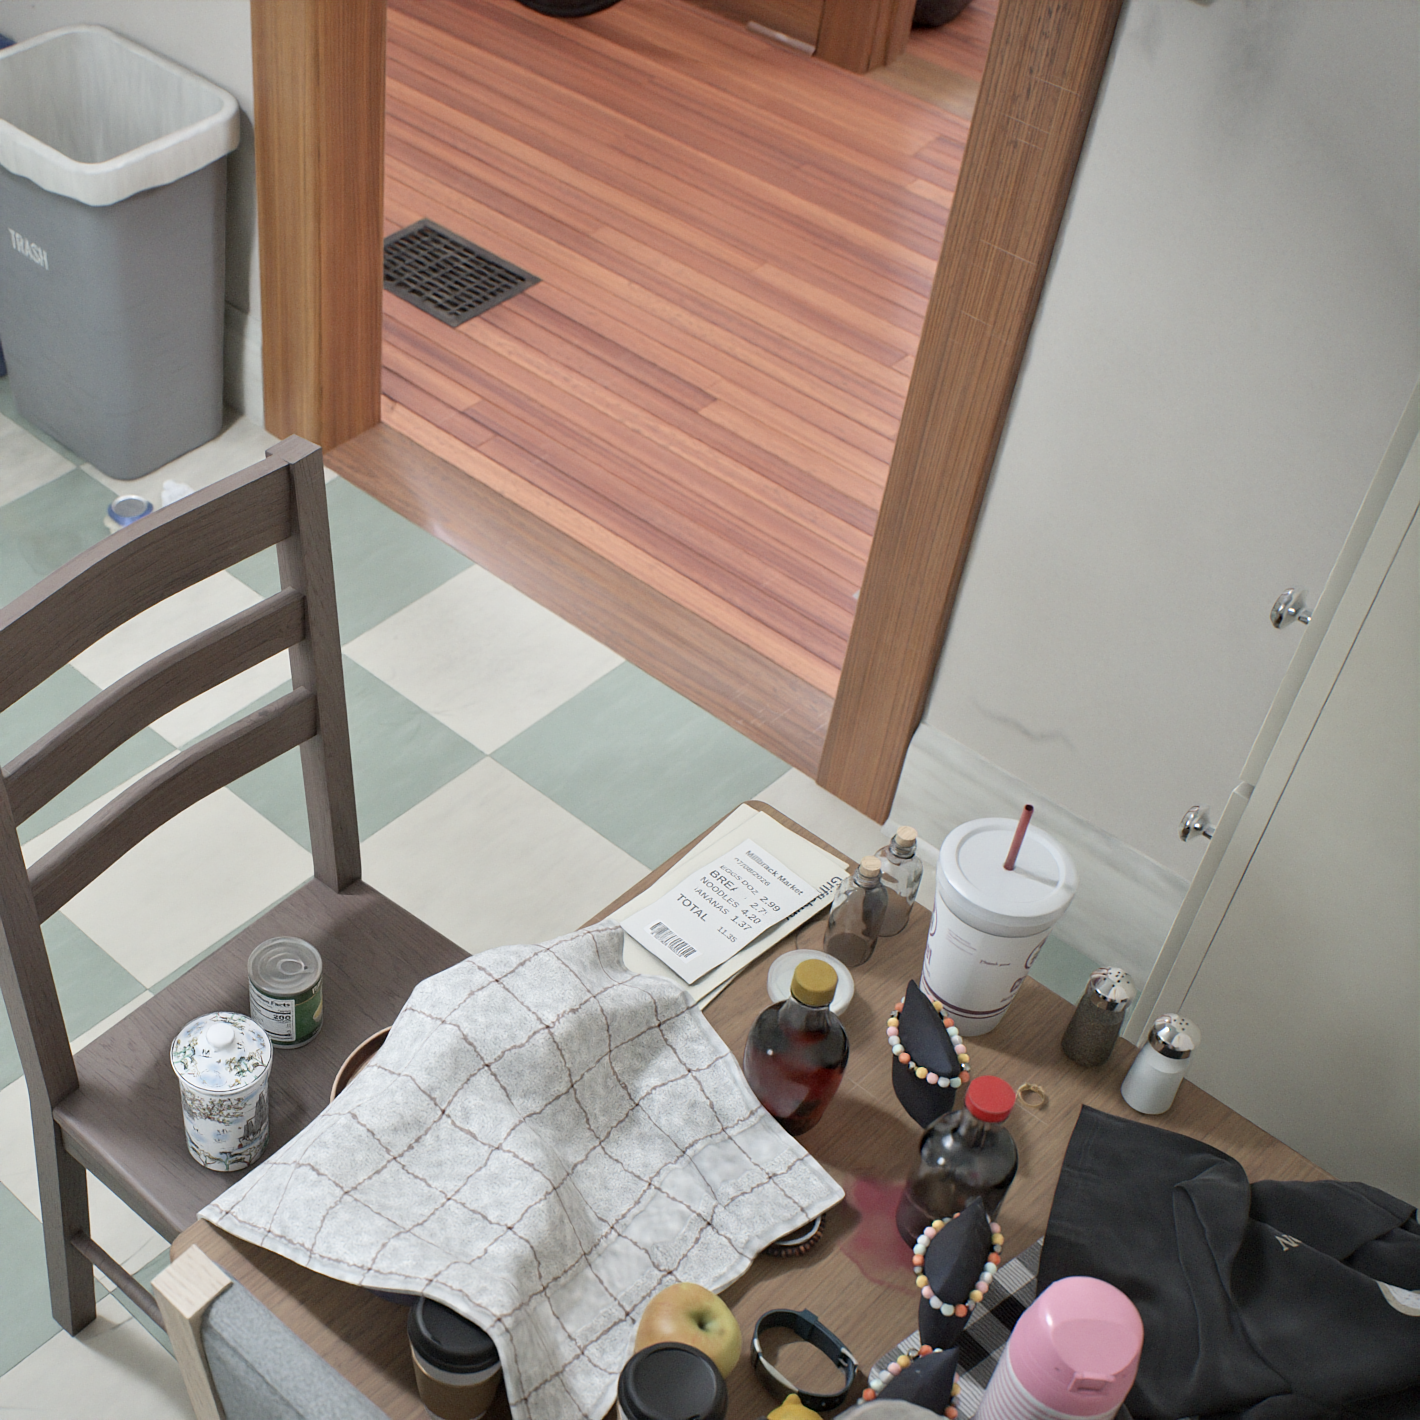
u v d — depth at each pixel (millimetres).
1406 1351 1330
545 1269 1334
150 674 1717
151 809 1793
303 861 2684
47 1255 2106
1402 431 1287
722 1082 1461
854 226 3790
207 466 3276
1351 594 1347
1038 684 2429
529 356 3494
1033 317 2173
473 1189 1364
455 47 4281
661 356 3495
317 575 1784
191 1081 1713
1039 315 2168
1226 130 1915
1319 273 1919
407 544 3141
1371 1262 1392
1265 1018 1587
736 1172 1423
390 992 1946
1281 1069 1601
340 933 1997
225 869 2674
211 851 2696
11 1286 2246
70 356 3122
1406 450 1292
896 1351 1351
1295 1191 1420
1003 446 2290
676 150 3984
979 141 2093
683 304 3607
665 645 2973
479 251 3724
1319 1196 1416
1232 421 2064
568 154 3972
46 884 1716
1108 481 2210
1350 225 1874
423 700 2898
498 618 3021
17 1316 2220
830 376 3455
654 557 3123
